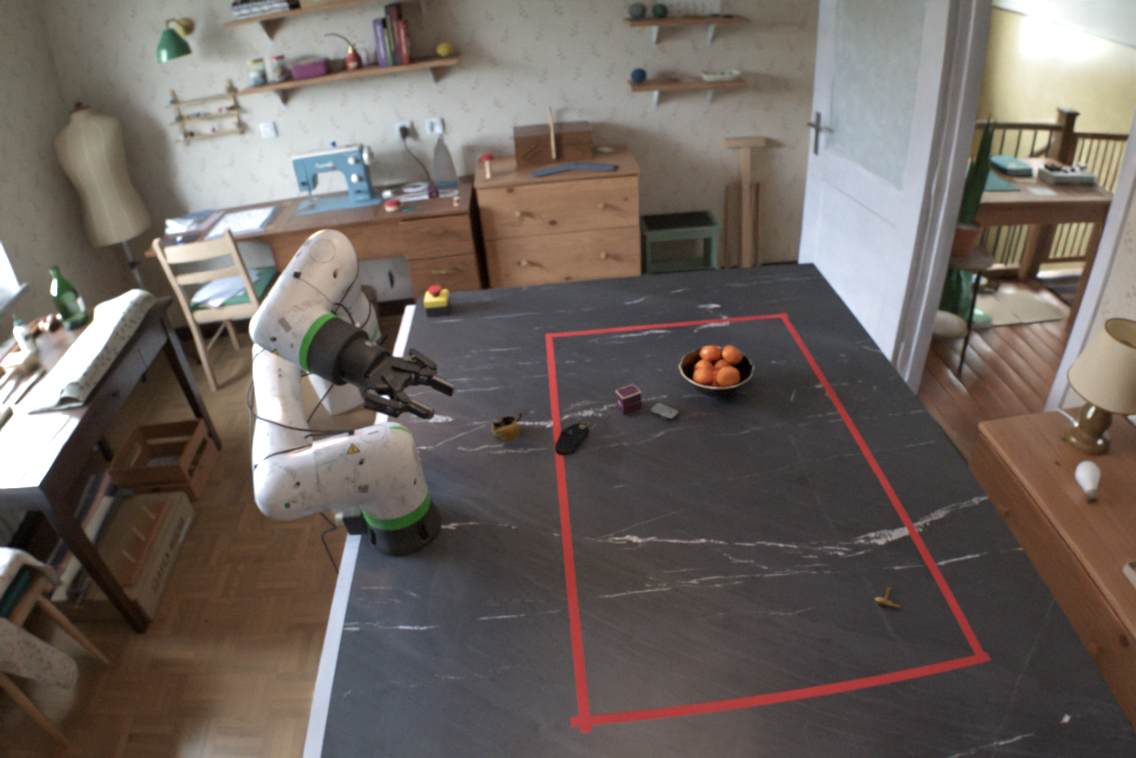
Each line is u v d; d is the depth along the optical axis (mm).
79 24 2618
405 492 1247
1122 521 1272
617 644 1131
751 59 3208
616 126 3334
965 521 1300
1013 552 1222
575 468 1498
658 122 3346
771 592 1201
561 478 1474
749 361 1681
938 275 2607
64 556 2215
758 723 994
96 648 1895
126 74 2810
